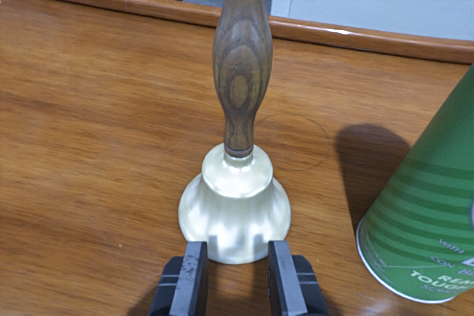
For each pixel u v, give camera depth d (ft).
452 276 0.554
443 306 0.661
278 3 1.961
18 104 0.987
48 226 0.738
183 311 0.284
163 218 0.759
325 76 1.133
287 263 0.345
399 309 0.652
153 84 1.073
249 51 0.399
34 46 1.180
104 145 0.896
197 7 1.270
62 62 1.129
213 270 0.685
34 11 1.330
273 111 1.010
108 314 0.627
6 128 0.924
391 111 1.026
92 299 0.643
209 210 0.663
